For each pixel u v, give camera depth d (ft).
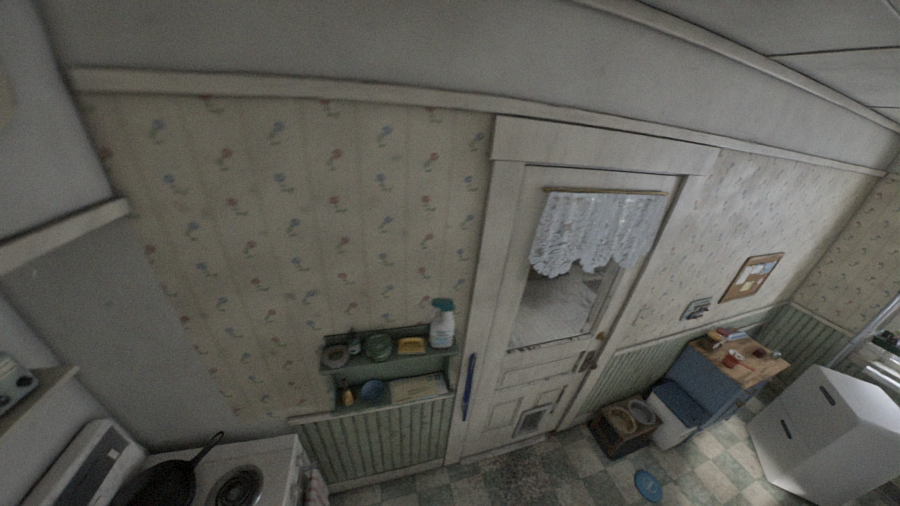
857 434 4.174
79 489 2.122
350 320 3.043
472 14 1.972
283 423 3.605
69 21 1.356
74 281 2.023
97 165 1.691
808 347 7.015
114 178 1.795
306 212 2.344
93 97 1.553
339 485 4.827
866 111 3.989
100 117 1.612
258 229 2.291
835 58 2.467
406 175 2.441
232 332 2.694
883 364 5.709
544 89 2.405
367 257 2.724
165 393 2.824
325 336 3.031
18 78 1.215
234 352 2.817
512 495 5.190
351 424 3.975
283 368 3.115
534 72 2.308
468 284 3.270
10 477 1.795
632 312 4.623
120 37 1.467
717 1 1.938
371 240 2.649
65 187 1.478
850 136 4.318
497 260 3.136
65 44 1.396
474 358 3.920
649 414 6.182
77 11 1.348
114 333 2.333
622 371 5.869
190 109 1.756
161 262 2.170
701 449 6.125
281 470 3.056
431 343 3.206
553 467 5.715
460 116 2.322
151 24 1.487
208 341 2.663
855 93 3.431
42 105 1.339
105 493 2.358
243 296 2.542
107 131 1.659
